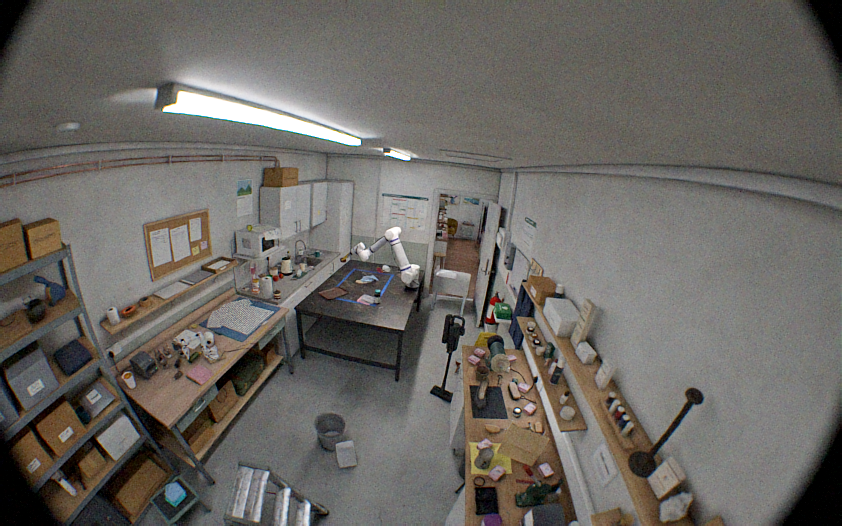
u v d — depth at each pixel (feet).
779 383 0.649
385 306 10.874
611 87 1.142
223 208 8.112
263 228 9.497
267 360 8.708
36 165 1.431
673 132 1.413
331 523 4.168
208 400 4.740
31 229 1.266
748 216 1.364
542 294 5.894
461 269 23.666
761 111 0.491
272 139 6.843
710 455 1.077
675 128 1.320
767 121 0.511
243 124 3.808
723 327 1.553
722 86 0.564
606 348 3.766
